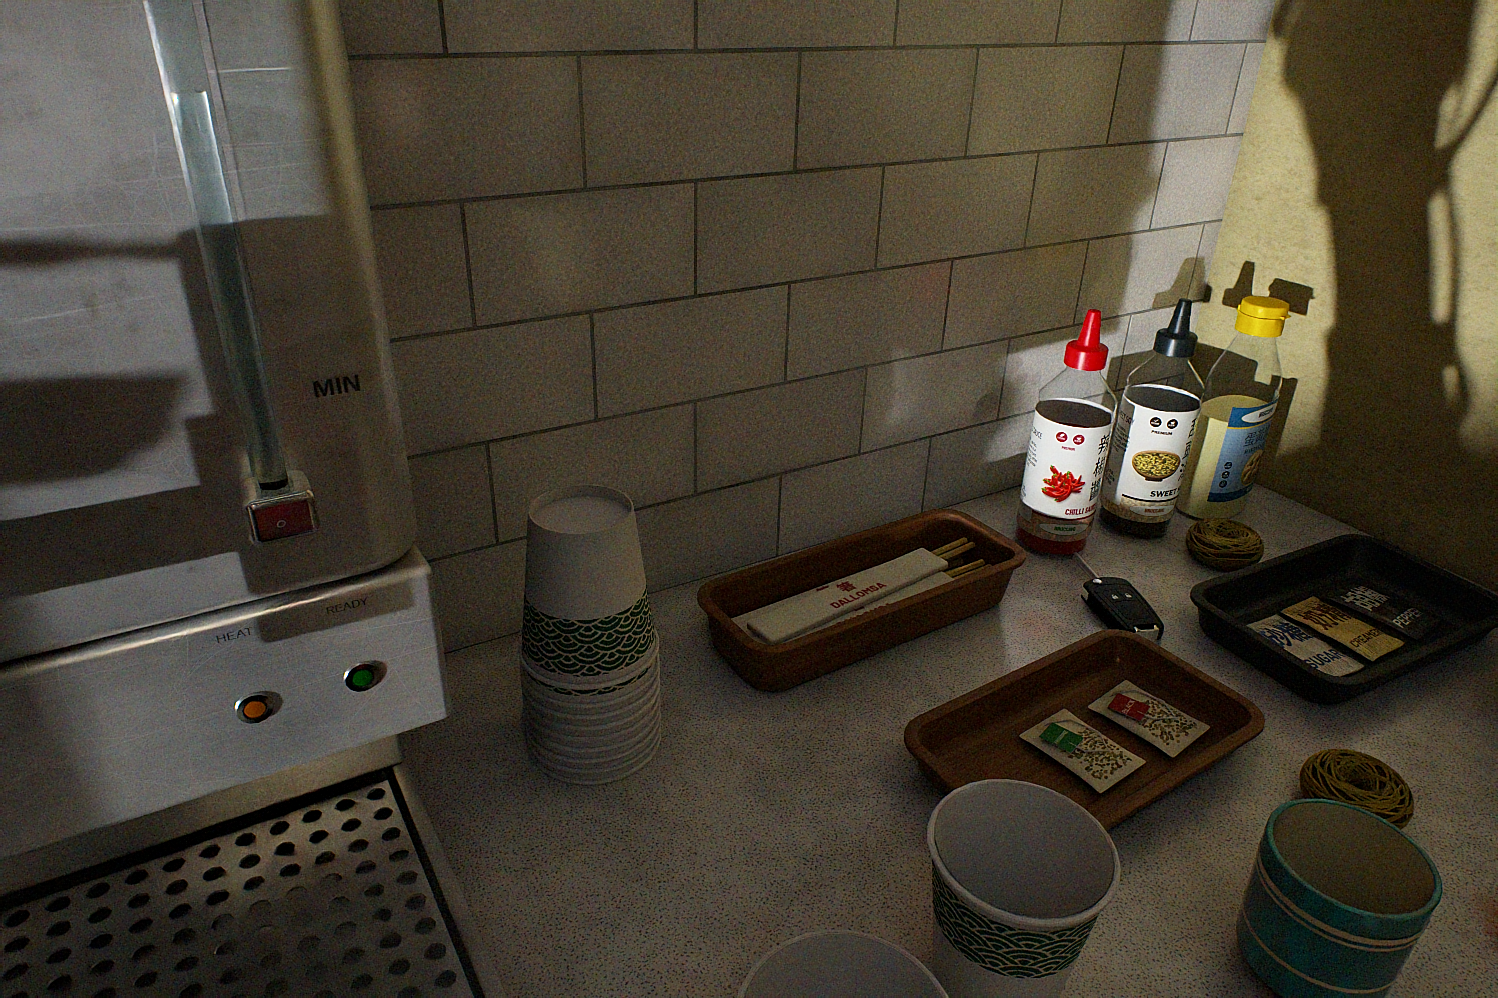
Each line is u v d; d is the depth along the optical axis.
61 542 0.290
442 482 0.638
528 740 0.604
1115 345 0.928
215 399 0.295
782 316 0.720
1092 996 0.475
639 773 0.597
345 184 0.292
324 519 0.327
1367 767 0.583
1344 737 0.642
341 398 0.314
